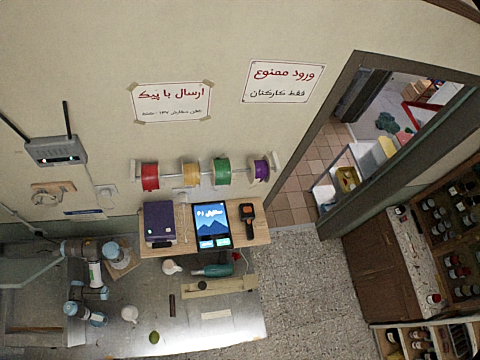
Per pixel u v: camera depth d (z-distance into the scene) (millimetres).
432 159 1320
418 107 1696
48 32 430
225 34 526
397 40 583
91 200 1073
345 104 3447
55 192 929
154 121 728
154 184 826
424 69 676
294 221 2732
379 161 2058
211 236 1181
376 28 548
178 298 1396
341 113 3561
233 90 677
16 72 483
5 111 566
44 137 676
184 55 557
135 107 667
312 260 2552
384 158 1992
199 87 648
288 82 676
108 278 1384
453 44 599
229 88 669
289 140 928
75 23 432
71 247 1022
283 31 538
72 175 884
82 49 486
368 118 3747
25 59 464
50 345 961
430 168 1423
